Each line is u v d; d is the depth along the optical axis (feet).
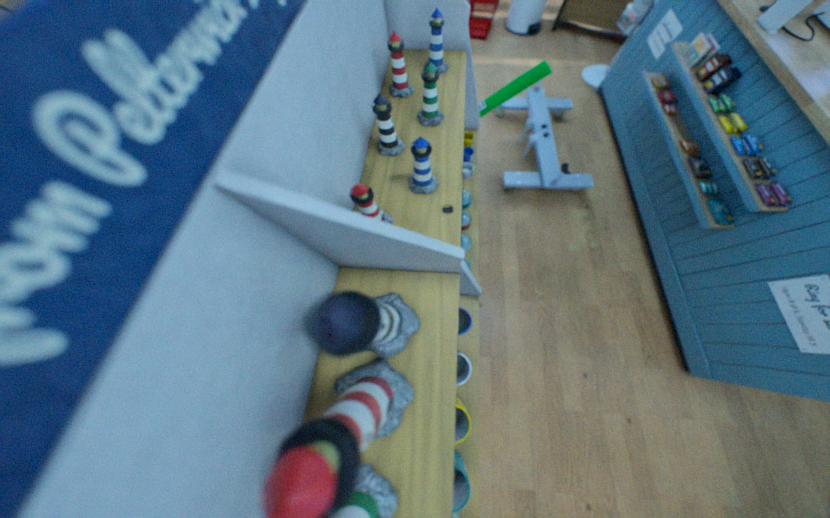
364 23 1.613
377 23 1.890
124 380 0.472
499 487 3.762
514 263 5.227
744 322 3.480
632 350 4.532
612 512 3.642
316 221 0.823
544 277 5.100
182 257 0.563
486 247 5.380
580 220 5.643
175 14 0.525
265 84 0.782
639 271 5.144
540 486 3.764
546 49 8.323
